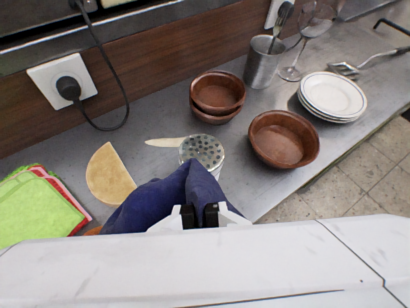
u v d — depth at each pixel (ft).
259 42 1.586
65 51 1.074
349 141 1.450
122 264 0.260
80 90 1.158
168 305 0.207
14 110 1.140
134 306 0.209
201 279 0.226
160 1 1.198
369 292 0.198
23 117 1.197
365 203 4.328
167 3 1.195
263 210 1.183
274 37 1.521
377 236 0.261
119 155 1.344
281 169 1.321
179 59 1.544
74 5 0.939
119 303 0.214
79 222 1.052
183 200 0.767
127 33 1.189
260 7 1.610
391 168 4.784
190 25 1.384
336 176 4.640
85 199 1.189
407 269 0.208
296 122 1.414
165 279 0.230
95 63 1.211
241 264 0.241
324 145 1.426
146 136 1.426
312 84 1.618
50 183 1.157
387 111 1.612
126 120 1.438
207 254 0.263
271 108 1.590
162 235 0.313
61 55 1.077
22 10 0.877
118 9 1.140
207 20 1.429
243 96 1.354
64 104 1.252
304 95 1.509
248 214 1.169
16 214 1.021
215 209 0.442
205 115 1.382
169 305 0.207
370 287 0.202
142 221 0.715
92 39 1.107
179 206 0.473
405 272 0.205
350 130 1.501
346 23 2.306
